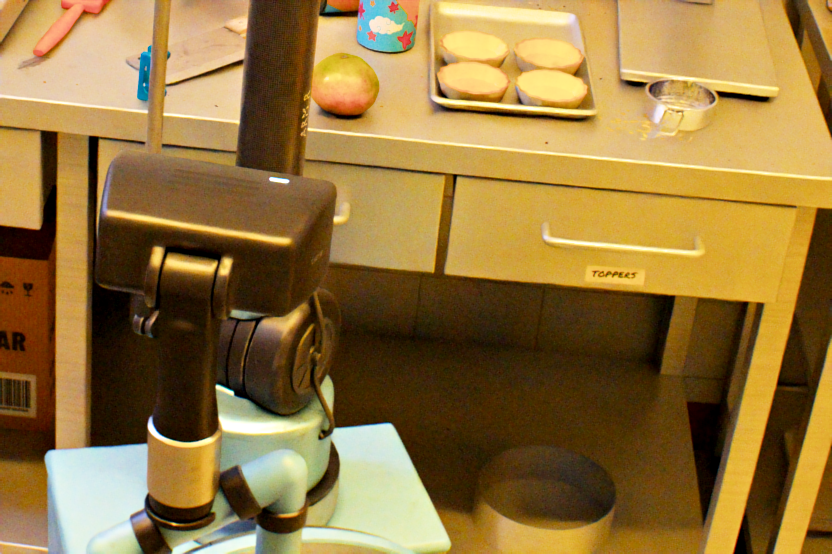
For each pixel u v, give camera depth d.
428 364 2.928
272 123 1.743
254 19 1.720
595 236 2.147
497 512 2.490
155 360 2.883
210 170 1.210
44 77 2.189
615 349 3.012
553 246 2.111
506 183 2.130
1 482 2.562
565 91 2.239
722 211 2.121
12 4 2.268
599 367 2.947
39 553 2.439
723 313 2.969
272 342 1.784
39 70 2.206
